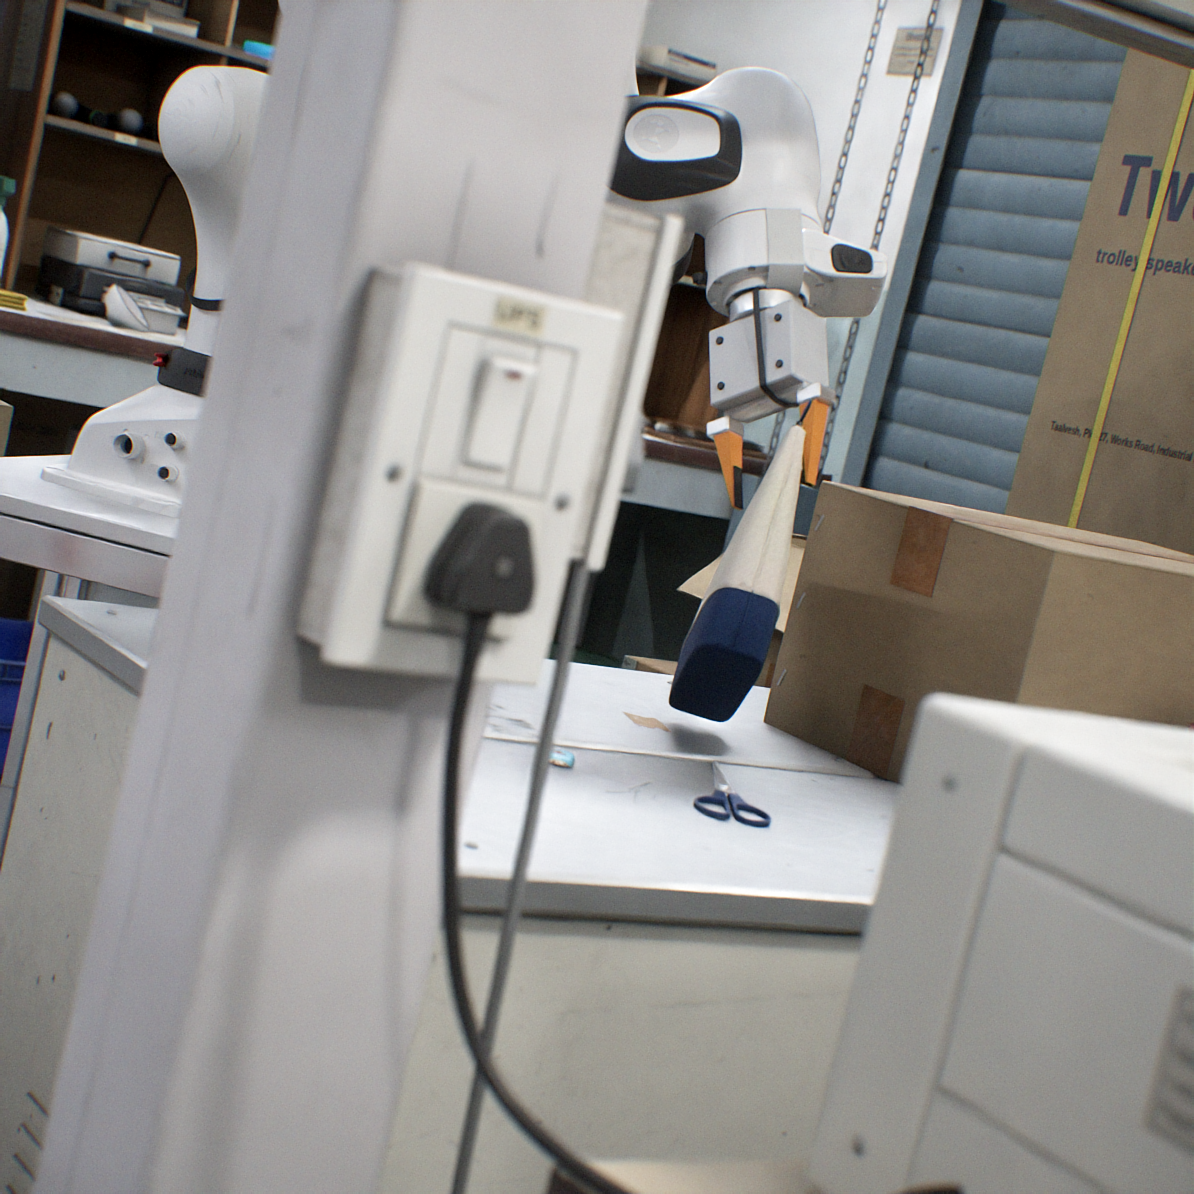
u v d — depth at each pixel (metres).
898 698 1.713
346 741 0.838
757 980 1.300
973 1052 0.758
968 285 4.575
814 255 1.680
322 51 0.829
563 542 0.822
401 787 0.855
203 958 0.829
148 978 0.856
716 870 1.291
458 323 0.780
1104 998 0.715
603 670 1.922
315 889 0.846
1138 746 0.792
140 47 4.665
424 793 0.861
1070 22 1.660
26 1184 1.570
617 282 0.865
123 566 1.892
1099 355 2.496
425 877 0.869
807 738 1.795
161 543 1.881
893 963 0.795
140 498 2.010
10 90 4.377
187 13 4.571
